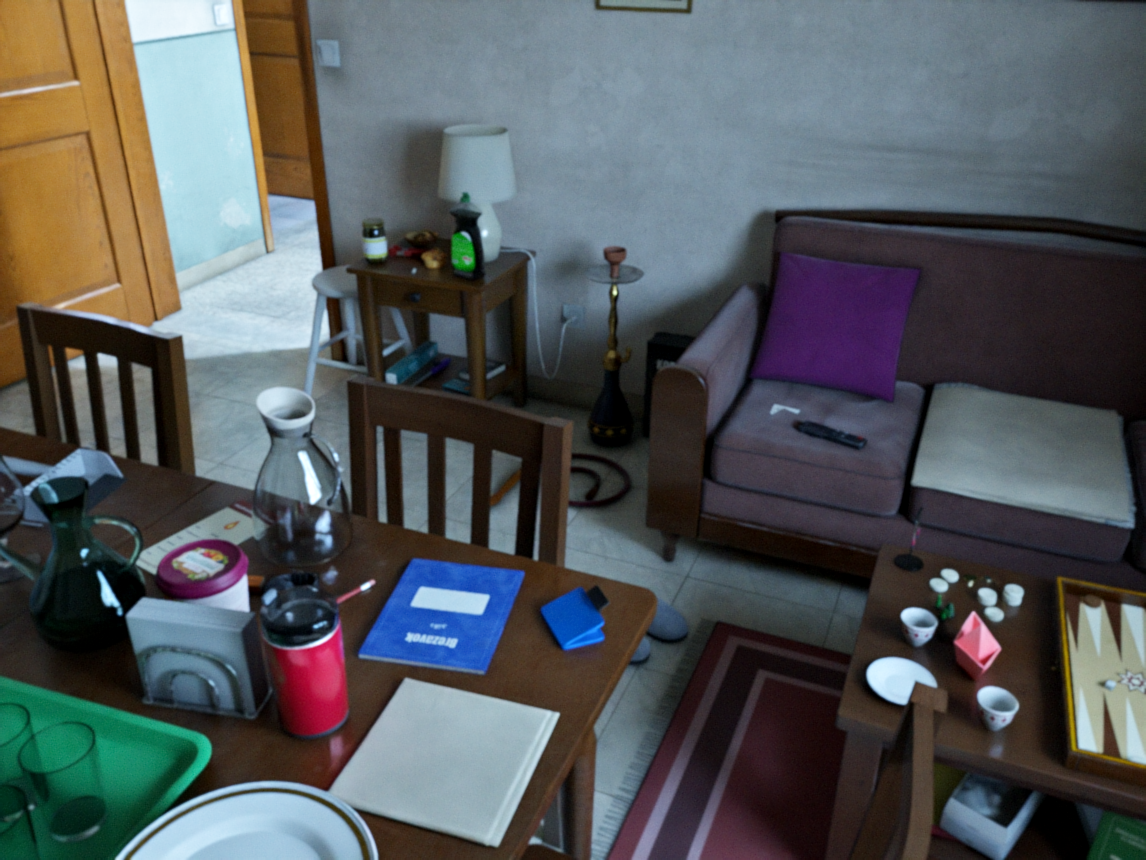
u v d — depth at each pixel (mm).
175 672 1207
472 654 1306
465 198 3083
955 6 2692
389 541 1550
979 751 1605
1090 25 2592
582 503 3069
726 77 3003
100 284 4097
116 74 3997
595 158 3272
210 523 1591
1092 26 2592
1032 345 2792
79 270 3993
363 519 1606
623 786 2100
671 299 3380
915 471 2415
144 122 4171
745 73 2976
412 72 3397
